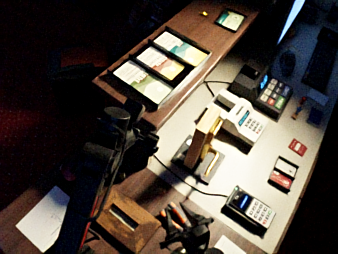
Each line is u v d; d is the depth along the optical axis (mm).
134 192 1155
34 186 1151
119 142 689
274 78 1572
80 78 2032
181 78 1182
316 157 1303
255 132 1297
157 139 772
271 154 1285
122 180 1179
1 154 2040
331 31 1970
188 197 1143
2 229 1013
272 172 1215
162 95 1108
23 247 973
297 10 1777
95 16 3253
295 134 1362
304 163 1246
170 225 807
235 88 1519
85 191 614
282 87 1519
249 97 1484
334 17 2025
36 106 2370
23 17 3206
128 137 747
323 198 1836
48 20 3182
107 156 623
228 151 1299
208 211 1100
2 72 2617
